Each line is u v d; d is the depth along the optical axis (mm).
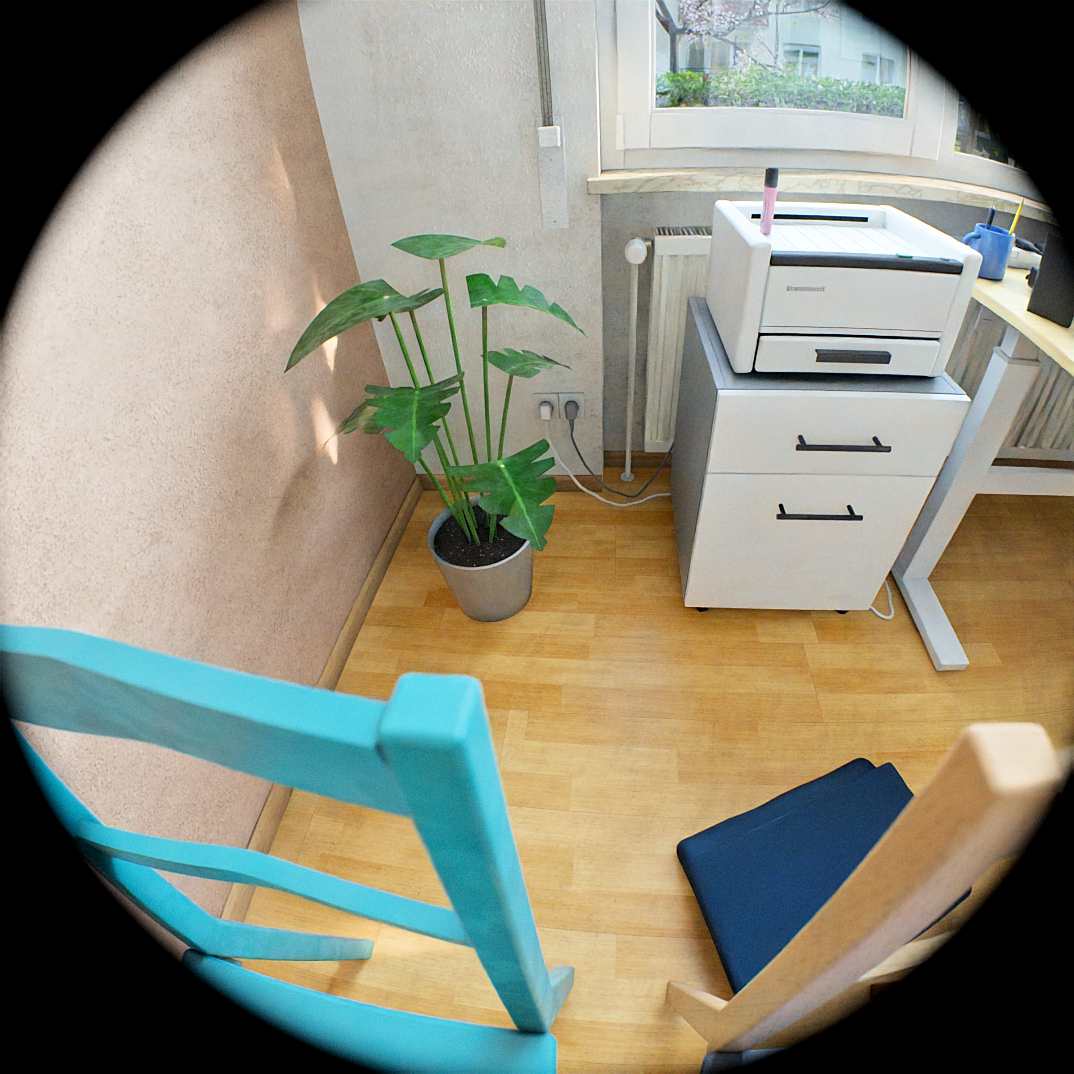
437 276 1201
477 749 152
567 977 553
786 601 1097
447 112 967
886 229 877
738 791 896
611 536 1424
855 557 990
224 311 775
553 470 1553
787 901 670
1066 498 1391
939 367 766
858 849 709
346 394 1180
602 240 1228
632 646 1151
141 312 615
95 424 558
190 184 671
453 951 734
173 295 668
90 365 545
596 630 1191
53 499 504
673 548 1372
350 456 1206
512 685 1099
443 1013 665
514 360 1018
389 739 141
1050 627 1065
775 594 1085
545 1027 343
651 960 709
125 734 213
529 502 863
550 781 939
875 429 800
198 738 185
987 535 1311
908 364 760
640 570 1321
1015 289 804
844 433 812
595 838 857
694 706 1031
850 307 727
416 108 965
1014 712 929
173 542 691
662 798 900
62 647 173
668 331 1257
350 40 881
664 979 686
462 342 1309
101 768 547
